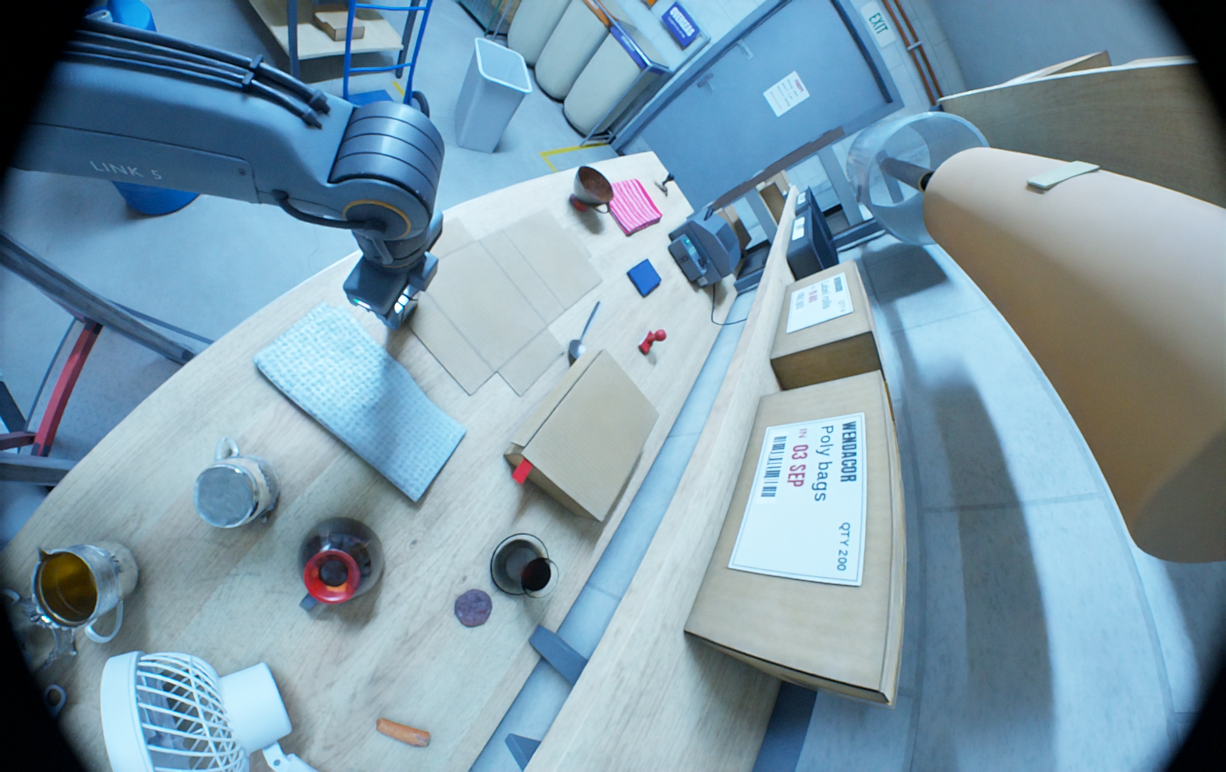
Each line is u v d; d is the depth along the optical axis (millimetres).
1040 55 401
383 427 358
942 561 224
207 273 614
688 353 903
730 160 2161
